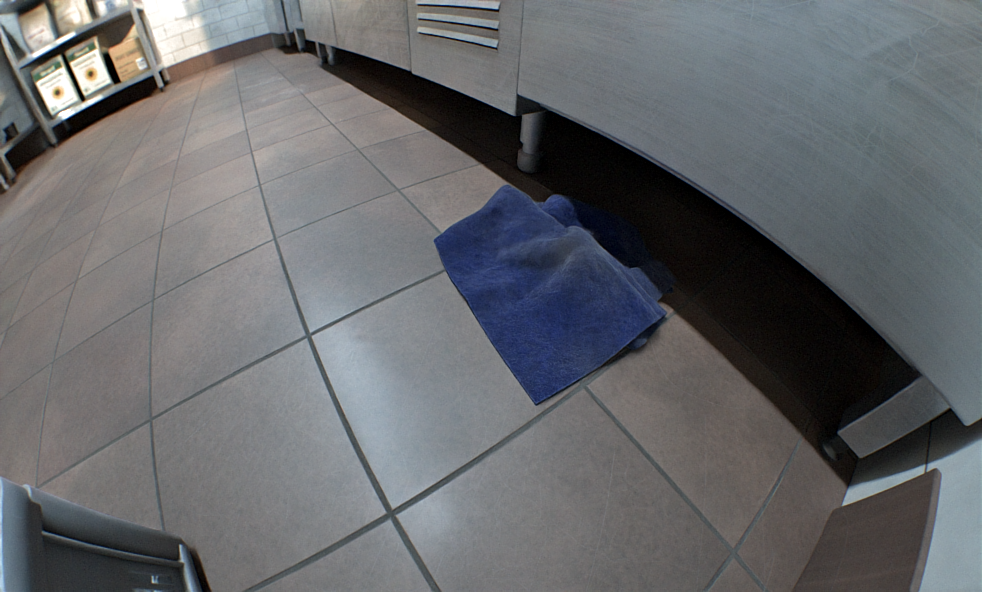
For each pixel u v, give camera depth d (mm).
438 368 317
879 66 102
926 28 67
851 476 238
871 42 99
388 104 784
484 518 237
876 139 125
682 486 250
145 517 203
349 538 222
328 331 339
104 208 531
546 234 393
